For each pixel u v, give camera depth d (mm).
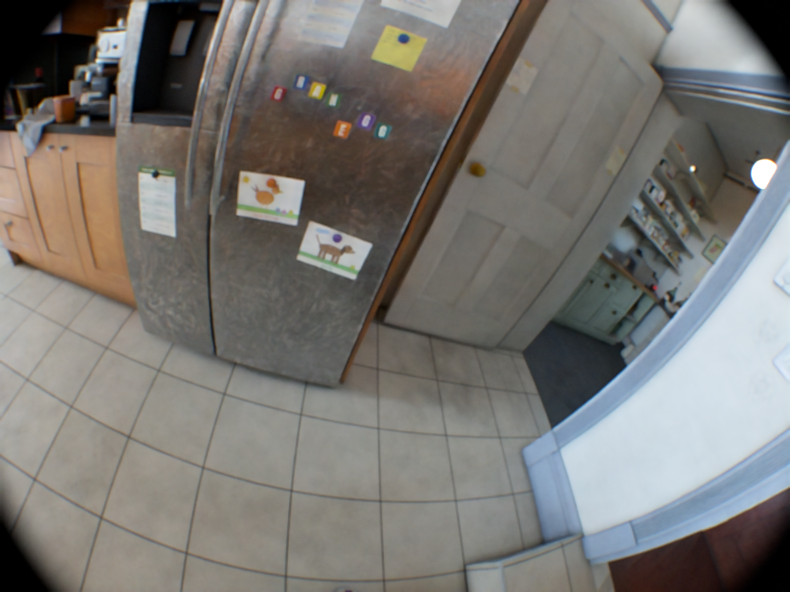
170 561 417
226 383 1013
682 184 1959
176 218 606
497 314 1709
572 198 1211
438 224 1296
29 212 483
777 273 321
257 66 398
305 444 978
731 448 376
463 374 1617
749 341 411
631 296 2438
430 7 341
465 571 743
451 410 1383
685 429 568
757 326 389
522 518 993
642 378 811
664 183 1895
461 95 484
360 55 416
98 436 548
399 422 1223
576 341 2611
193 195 548
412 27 375
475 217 1291
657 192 1934
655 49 650
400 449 1118
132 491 507
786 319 290
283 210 642
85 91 455
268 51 379
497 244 1376
